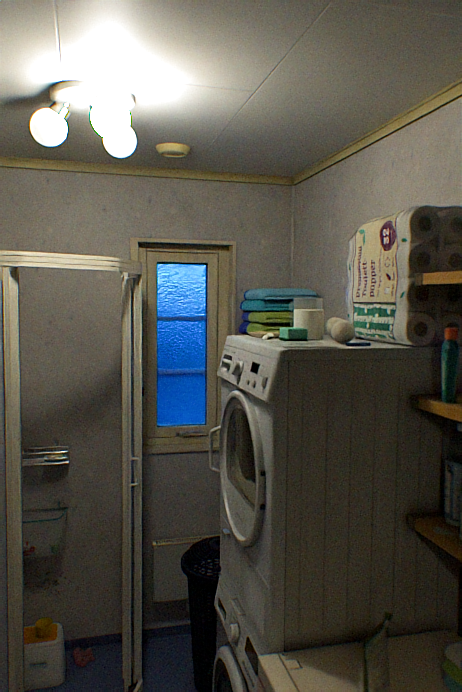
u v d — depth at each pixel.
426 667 1.531
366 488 1.628
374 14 1.395
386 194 2.249
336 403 1.586
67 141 2.534
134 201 3.002
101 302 3.000
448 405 1.479
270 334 1.914
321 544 1.607
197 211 3.085
